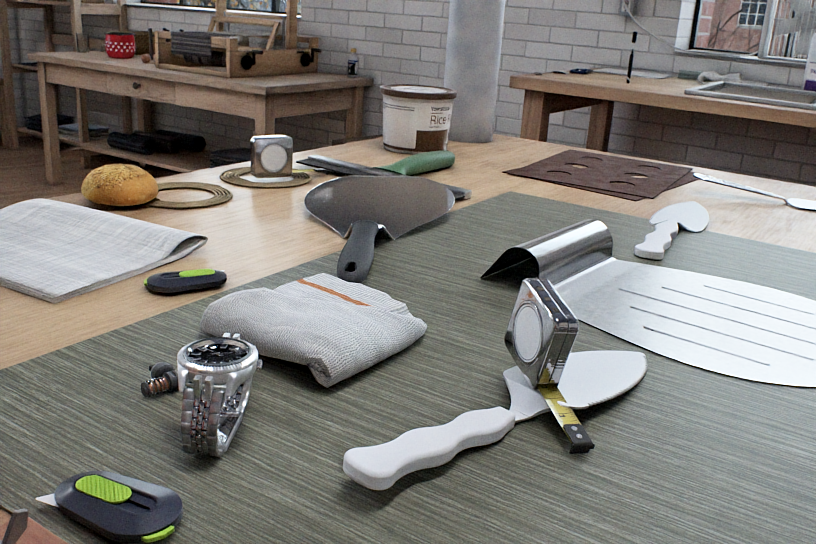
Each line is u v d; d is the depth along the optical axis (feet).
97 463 1.257
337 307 1.680
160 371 1.497
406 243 2.485
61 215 2.401
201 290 2.016
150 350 1.656
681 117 10.239
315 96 11.876
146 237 2.250
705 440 1.443
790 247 2.745
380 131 12.912
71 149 14.440
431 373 1.637
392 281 2.148
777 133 9.648
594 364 1.676
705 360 1.772
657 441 1.430
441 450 1.271
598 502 1.242
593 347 1.812
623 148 10.765
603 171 3.779
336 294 1.882
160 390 1.472
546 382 1.485
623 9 10.148
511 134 11.638
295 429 1.395
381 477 1.175
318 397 1.511
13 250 2.159
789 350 1.854
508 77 11.442
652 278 2.297
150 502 1.122
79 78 13.129
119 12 15.432
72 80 13.247
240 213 2.720
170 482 1.223
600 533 1.168
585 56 10.742
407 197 2.824
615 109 10.694
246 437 1.360
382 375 1.615
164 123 15.747
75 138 15.946
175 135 14.590
